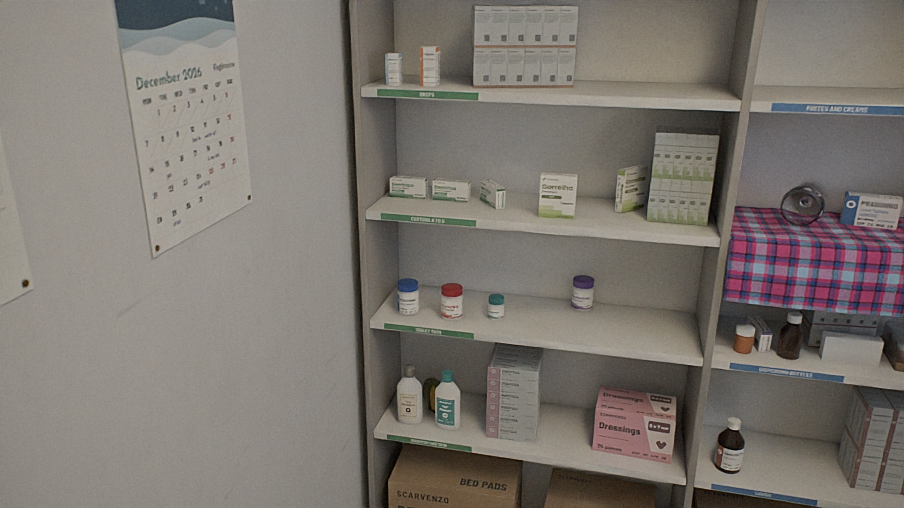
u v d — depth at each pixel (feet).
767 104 4.939
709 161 5.404
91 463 3.227
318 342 5.619
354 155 6.021
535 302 6.627
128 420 3.446
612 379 6.868
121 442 3.412
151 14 3.338
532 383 6.284
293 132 4.874
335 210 5.719
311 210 5.270
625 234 5.473
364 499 7.121
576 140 6.184
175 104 3.566
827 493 5.907
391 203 6.109
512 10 5.339
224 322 4.216
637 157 6.113
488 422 6.510
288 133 4.803
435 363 7.271
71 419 3.080
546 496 6.927
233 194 4.168
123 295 3.327
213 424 4.201
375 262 6.289
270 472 4.998
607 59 5.905
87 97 3.004
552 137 6.224
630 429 6.230
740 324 5.754
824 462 6.283
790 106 4.909
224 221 4.117
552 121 6.178
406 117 6.470
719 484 6.003
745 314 6.354
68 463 3.089
